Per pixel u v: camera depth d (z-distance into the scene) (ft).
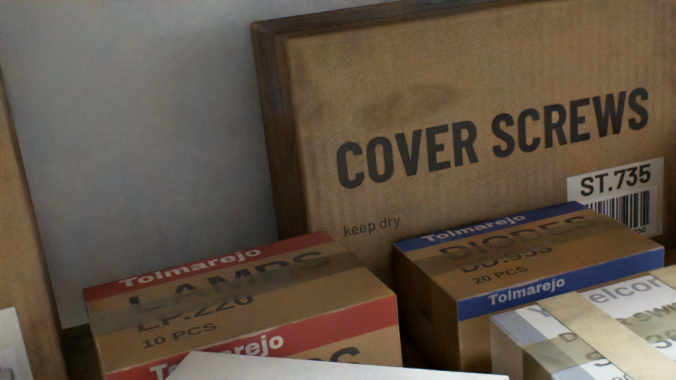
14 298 1.416
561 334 1.237
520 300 1.485
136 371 1.217
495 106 1.739
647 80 1.834
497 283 1.487
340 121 1.647
